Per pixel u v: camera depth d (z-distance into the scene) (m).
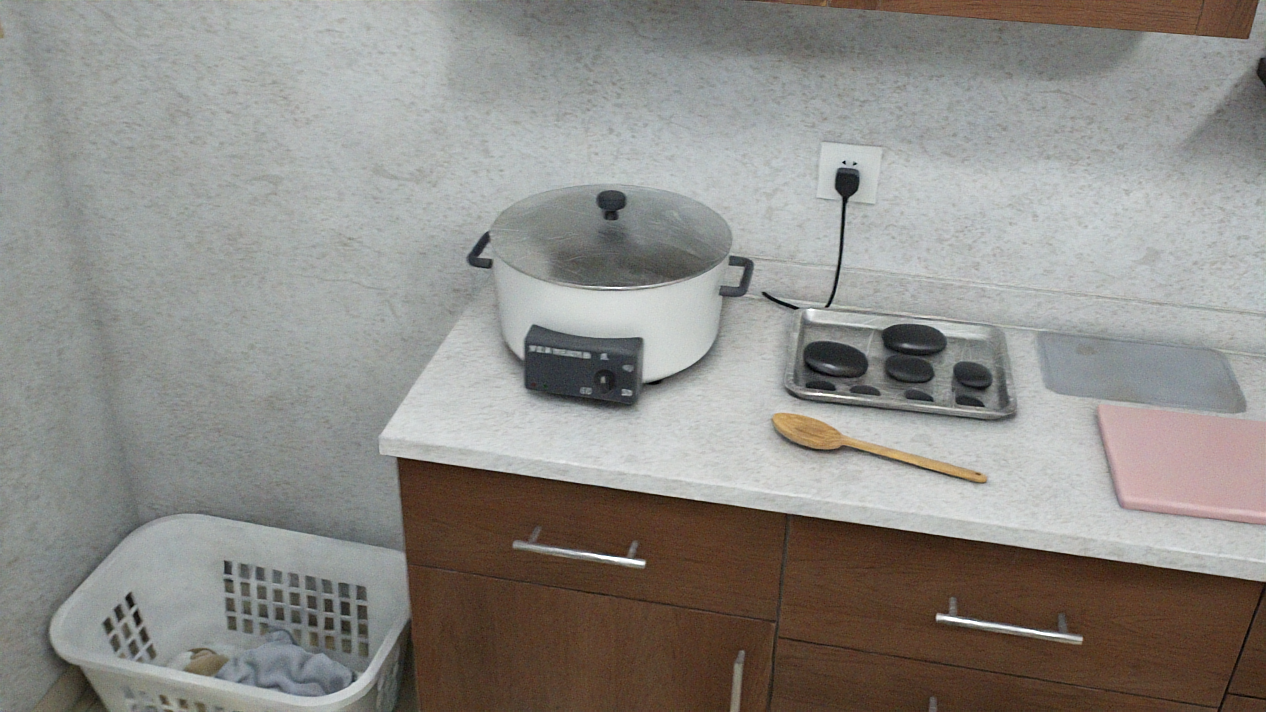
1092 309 1.806
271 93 1.927
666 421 1.611
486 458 1.552
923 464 1.522
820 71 1.733
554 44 1.794
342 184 1.981
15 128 1.955
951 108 1.721
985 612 1.535
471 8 1.793
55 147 2.057
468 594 1.702
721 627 1.636
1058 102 1.687
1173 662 1.514
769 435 1.588
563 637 1.705
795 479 1.509
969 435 1.598
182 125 1.989
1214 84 1.633
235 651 2.419
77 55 1.965
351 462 2.266
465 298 2.040
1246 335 1.777
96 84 1.984
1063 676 1.559
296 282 2.094
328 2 1.834
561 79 1.818
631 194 1.754
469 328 1.808
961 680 1.597
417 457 1.574
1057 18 1.374
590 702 1.756
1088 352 1.777
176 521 2.340
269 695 1.968
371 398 2.183
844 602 1.573
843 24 1.695
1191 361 1.761
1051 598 1.504
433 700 1.822
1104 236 1.766
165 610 2.371
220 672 2.247
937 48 1.685
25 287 2.027
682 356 1.650
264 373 2.205
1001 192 1.765
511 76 1.832
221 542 2.346
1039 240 1.789
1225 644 1.485
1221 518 1.452
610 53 1.783
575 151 1.870
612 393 1.600
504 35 1.803
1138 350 1.785
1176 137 1.677
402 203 1.976
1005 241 1.800
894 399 1.626
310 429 2.247
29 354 2.058
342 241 2.035
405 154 1.932
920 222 1.812
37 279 2.054
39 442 2.113
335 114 1.922
